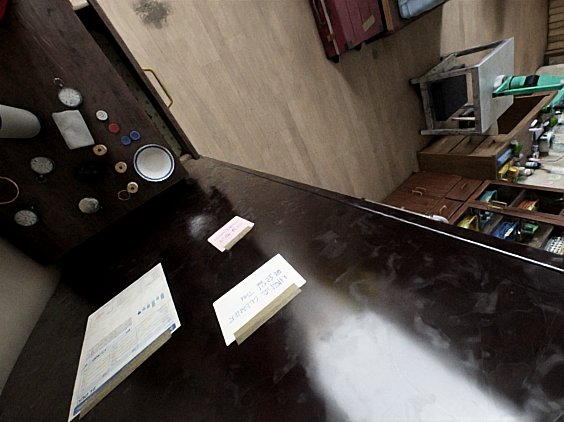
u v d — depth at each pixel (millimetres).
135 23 1259
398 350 190
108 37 707
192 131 1522
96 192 684
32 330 494
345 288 256
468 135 2543
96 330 392
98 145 629
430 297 211
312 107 1913
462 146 2433
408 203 2346
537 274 190
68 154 635
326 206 395
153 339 318
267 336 250
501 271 203
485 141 2338
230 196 616
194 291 364
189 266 429
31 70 565
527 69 3602
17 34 540
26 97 572
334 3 1555
